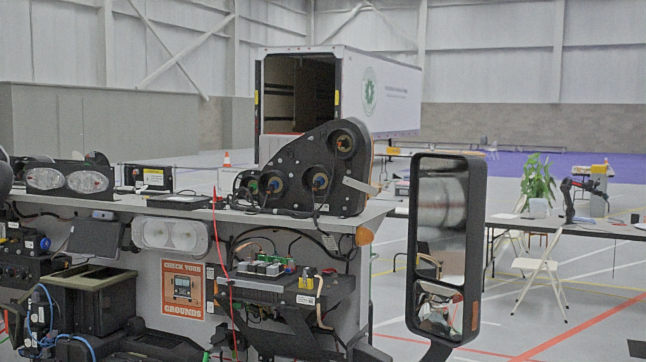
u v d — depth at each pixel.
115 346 2.207
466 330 1.649
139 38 23.375
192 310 2.219
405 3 34.674
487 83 33.322
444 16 33.923
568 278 6.810
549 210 10.948
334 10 36.206
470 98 33.763
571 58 31.533
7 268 2.401
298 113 19.875
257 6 31.453
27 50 18.739
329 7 36.509
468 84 33.704
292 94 19.298
